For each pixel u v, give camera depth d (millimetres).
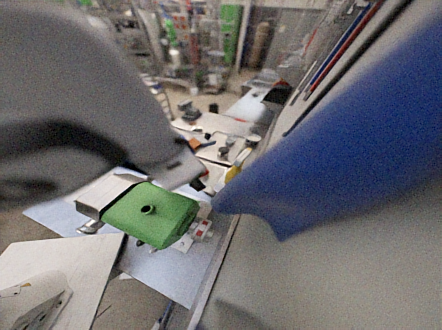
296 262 107
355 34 213
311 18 3455
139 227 238
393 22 134
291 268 108
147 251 396
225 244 350
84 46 59
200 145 221
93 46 62
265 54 5801
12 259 349
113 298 833
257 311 120
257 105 1297
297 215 110
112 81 72
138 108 91
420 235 53
